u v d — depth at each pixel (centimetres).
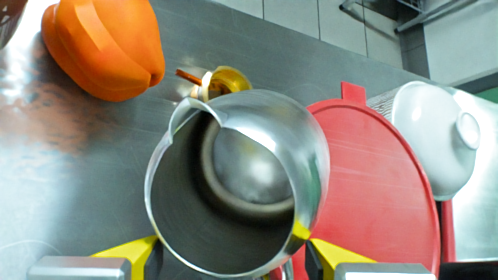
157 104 37.8
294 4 187.0
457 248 57.0
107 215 33.2
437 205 56.8
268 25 47.6
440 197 44.3
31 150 31.4
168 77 39.1
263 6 176.6
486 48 189.2
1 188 29.8
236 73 39.9
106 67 29.3
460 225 58.6
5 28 24.8
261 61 45.8
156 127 37.3
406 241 34.2
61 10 29.2
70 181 32.4
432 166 41.1
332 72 51.6
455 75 199.2
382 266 13.6
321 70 50.6
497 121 71.5
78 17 28.8
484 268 40.1
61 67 32.4
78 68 30.8
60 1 29.7
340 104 33.5
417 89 43.9
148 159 36.2
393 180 35.1
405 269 13.4
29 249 29.8
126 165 35.0
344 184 31.9
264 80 45.4
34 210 30.6
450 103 44.3
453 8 205.5
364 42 208.2
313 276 17.1
